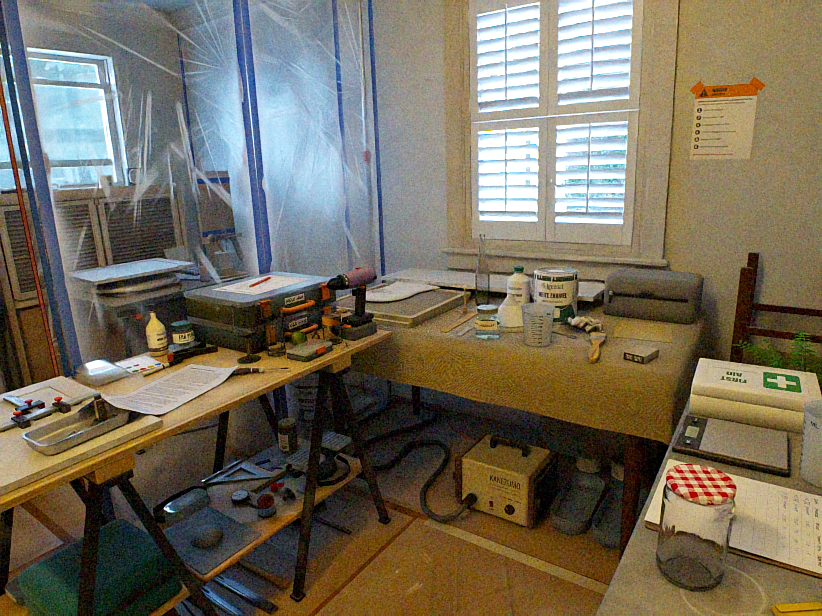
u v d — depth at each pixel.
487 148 2.625
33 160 1.506
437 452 2.646
